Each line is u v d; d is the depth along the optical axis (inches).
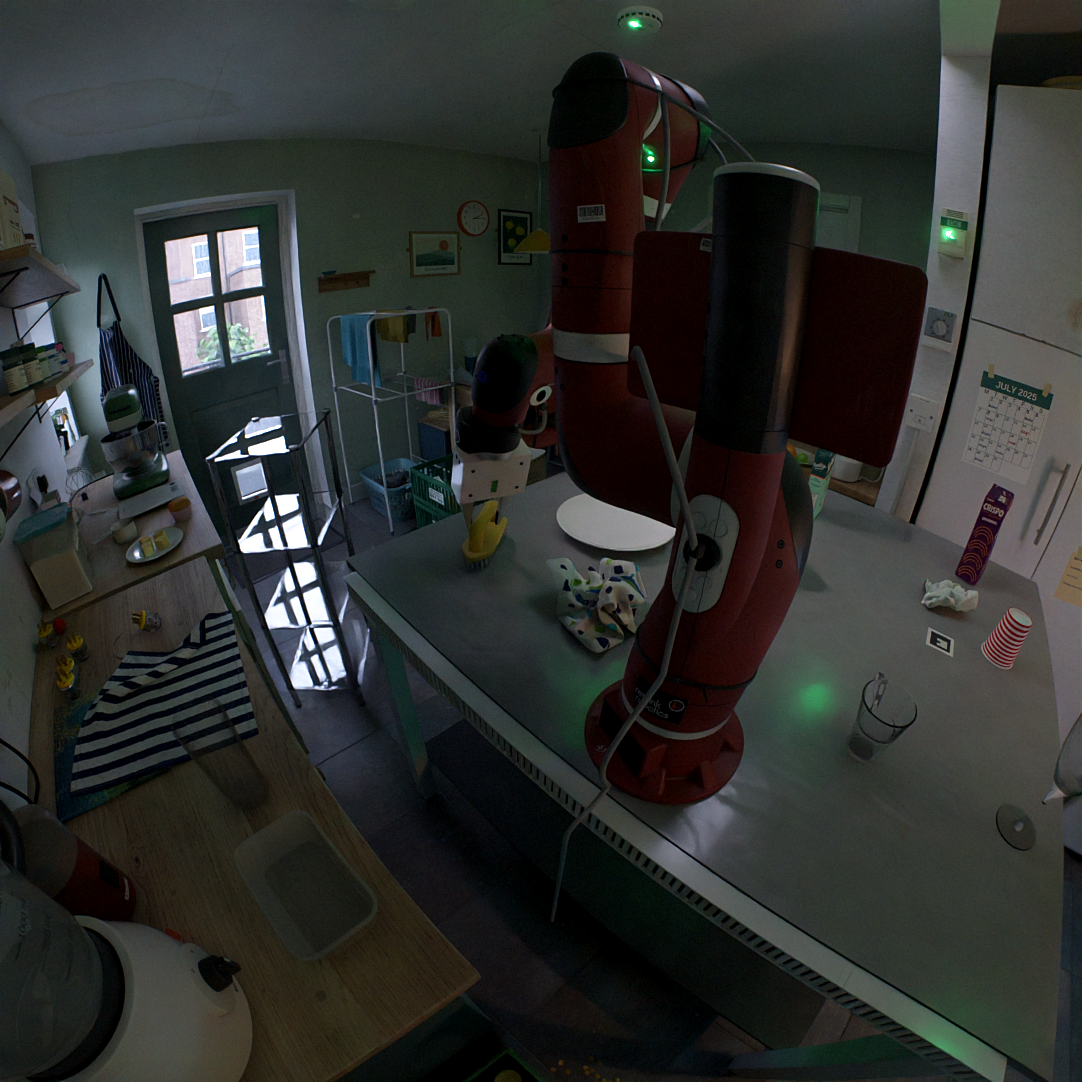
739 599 15.76
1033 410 30.21
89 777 17.11
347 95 56.92
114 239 58.08
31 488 33.14
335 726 63.21
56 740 18.46
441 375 128.96
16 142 32.32
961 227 27.79
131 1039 5.52
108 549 37.44
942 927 11.37
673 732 18.69
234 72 39.29
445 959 13.37
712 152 83.71
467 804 53.90
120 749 19.14
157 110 42.02
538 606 31.78
